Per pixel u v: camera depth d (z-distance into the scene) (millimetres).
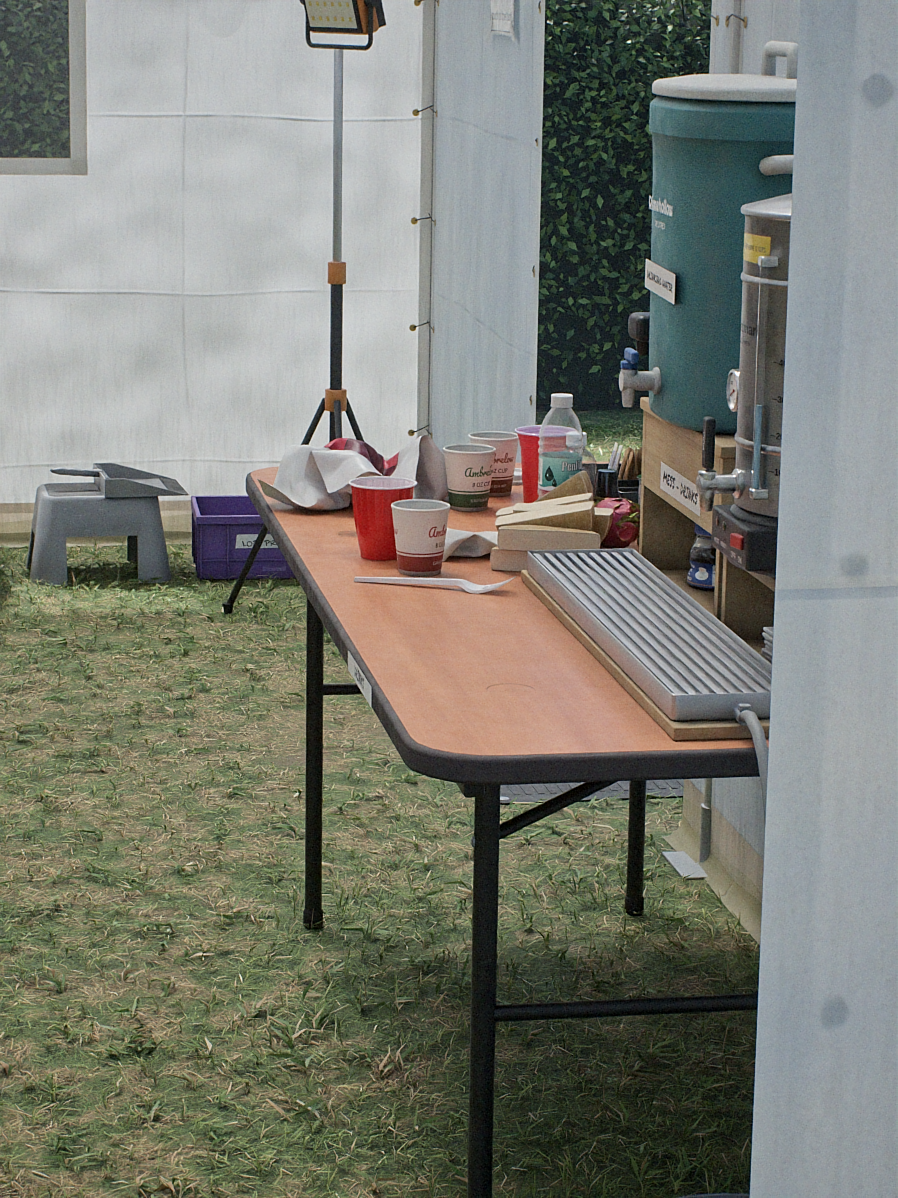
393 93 7625
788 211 3037
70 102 7484
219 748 5704
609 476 4051
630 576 3620
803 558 1748
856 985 1816
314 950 4547
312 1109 3870
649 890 4876
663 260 3499
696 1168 3735
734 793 4828
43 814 5256
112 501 7239
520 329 6558
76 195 7538
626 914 4698
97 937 4548
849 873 1798
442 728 3031
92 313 7611
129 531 7253
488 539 3925
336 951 4544
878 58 1689
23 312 7579
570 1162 3704
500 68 6752
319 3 6539
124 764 5598
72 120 7494
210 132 7562
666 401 3513
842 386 1729
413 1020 4249
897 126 1701
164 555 7295
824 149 1695
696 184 3401
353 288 7720
